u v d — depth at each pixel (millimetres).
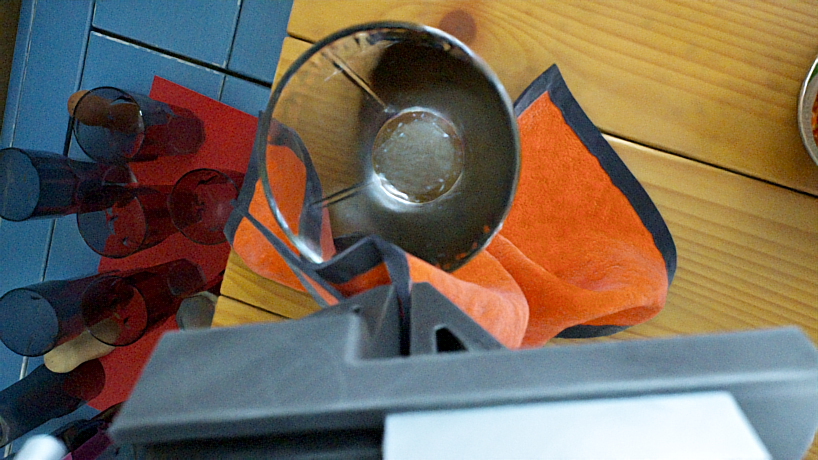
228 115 538
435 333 105
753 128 214
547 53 220
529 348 64
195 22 531
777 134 213
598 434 56
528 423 58
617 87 218
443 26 224
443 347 109
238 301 258
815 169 213
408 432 60
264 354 70
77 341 541
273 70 528
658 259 220
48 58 558
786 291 222
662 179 221
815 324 222
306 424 63
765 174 216
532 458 55
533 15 218
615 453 54
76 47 552
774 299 223
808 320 222
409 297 118
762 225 219
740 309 225
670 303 229
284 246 142
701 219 222
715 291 226
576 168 223
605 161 221
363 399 61
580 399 59
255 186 243
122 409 66
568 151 223
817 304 221
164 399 66
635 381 58
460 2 221
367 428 69
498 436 58
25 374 623
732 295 225
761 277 222
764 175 216
